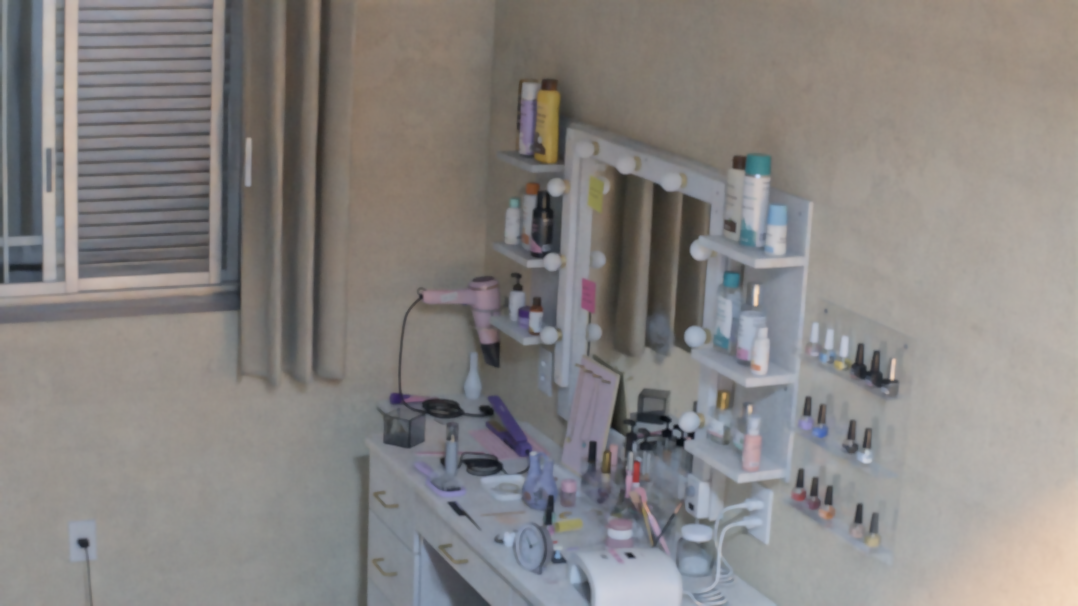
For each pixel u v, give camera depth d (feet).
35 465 15.232
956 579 10.123
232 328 15.681
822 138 11.209
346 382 16.240
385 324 16.261
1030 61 9.281
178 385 15.599
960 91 9.867
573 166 14.229
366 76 15.635
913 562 10.516
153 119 15.282
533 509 13.602
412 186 16.053
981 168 9.735
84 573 15.640
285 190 15.434
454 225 16.307
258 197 15.269
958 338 10.017
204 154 15.536
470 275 16.488
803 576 11.677
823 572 11.449
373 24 15.548
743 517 12.375
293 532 16.373
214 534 16.062
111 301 15.358
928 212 10.219
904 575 10.607
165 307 15.327
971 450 9.949
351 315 16.107
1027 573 9.516
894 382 10.438
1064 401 9.180
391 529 14.786
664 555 12.029
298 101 15.080
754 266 11.273
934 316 10.219
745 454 11.642
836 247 11.134
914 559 10.505
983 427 9.838
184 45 15.248
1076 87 8.951
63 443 15.291
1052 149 9.163
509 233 15.113
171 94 15.297
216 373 15.717
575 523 13.152
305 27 14.816
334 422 16.284
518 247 15.055
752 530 12.223
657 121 13.244
